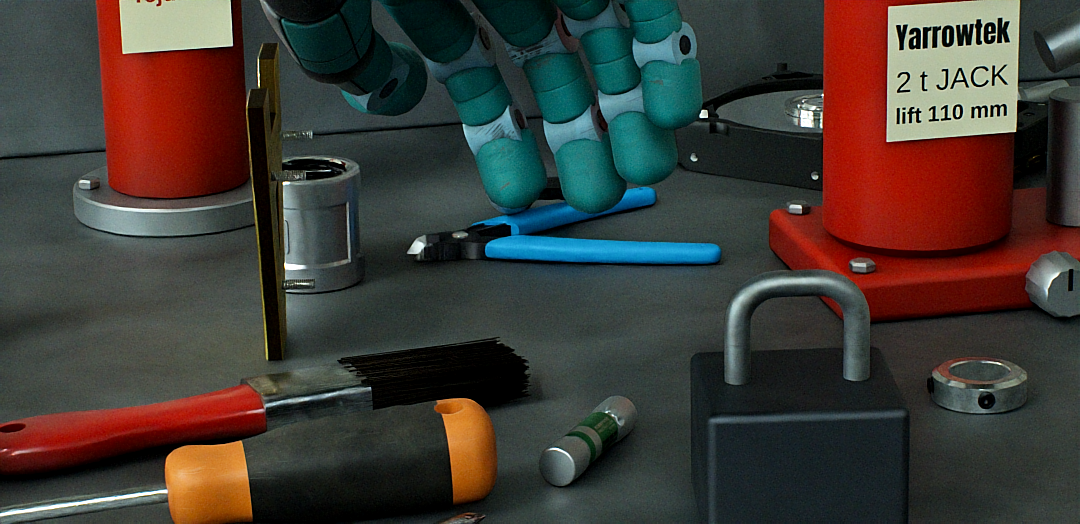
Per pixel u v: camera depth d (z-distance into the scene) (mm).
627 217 1216
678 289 1121
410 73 962
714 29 1381
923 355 1041
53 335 1086
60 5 1315
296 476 889
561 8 935
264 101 998
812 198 1237
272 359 1053
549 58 957
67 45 1320
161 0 1189
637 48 926
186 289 1136
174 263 1170
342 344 1068
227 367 1047
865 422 859
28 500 929
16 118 1325
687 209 1226
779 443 860
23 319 1105
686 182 1265
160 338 1080
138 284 1144
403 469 893
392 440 894
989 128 1077
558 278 1138
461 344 1065
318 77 909
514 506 914
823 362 900
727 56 1386
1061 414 981
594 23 939
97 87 1329
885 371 891
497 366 998
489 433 901
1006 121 1077
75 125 1331
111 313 1110
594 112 966
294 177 1018
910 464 940
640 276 1138
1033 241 1108
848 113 1087
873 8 1067
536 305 1107
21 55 1317
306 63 898
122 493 895
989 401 982
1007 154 1095
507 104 970
